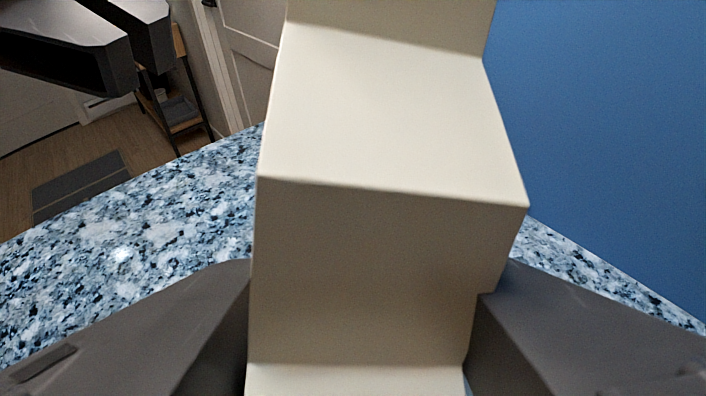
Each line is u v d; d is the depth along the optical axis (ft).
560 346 0.185
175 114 8.075
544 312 0.223
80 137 9.006
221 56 6.121
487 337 0.235
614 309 0.220
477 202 0.220
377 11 0.281
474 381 0.264
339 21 0.281
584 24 1.301
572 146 1.576
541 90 1.572
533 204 1.893
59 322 1.568
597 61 1.328
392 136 0.232
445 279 0.244
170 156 8.003
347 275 0.231
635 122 1.315
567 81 1.461
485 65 1.739
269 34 4.620
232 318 0.250
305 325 0.245
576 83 1.434
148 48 0.468
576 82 1.432
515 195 0.228
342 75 0.254
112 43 0.405
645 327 0.195
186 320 0.228
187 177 2.372
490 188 0.226
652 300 1.511
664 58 1.136
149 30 0.442
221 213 2.092
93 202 2.231
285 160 0.203
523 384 0.181
